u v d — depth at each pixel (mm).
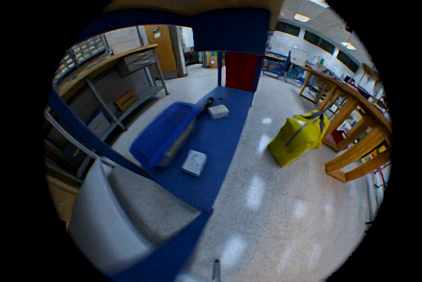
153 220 364
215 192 332
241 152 664
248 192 492
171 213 410
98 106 573
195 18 204
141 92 1177
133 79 948
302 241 216
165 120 369
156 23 125
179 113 393
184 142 452
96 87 437
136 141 295
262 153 652
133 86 1013
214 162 412
